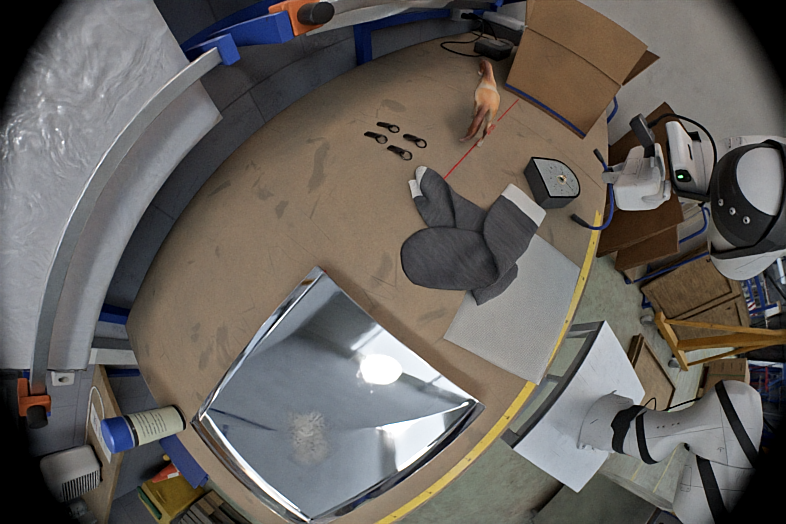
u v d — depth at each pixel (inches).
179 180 14.96
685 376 31.16
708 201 2.77
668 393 28.33
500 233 13.11
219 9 5.73
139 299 12.44
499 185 15.94
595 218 15.37
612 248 40.83
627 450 5.59
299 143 17.31
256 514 6.61
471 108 18.99
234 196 15.74
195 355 11.52
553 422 12.34
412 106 18.78
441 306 13.24
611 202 10.58
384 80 20.56
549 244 14.47
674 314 35.38
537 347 12.25
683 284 29.52
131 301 13.29
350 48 20.94
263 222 14.92
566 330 12.52
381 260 14.09
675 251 24.04
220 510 18.79
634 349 38.77
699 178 2.94
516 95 20.61
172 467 17.31
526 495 28.73
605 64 9.00
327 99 19.44
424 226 14.79
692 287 26.27
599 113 14.26
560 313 12.89
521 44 13.90
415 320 12.99
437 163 16.44
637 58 5.66
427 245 13.95
